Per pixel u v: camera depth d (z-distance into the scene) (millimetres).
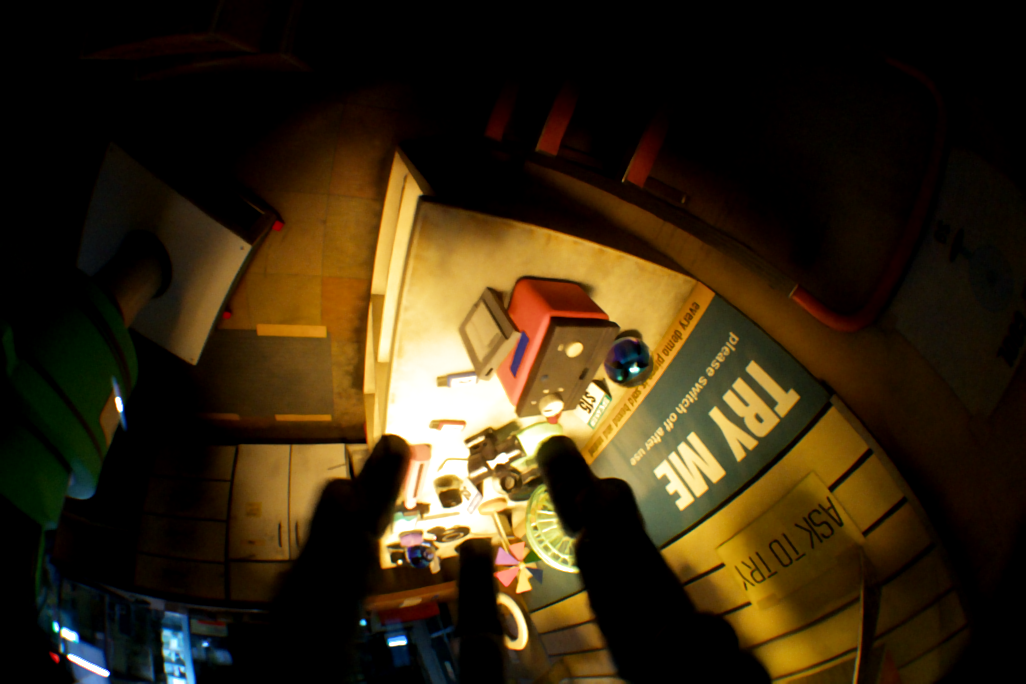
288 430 1386
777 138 295
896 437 176
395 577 1411
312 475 1269
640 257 369
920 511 116
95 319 206
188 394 989
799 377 297
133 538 583
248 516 964
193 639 2064
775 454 316
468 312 319
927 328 144
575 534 74
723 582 338
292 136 673
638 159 417
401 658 3876
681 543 422
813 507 250
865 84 137
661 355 501
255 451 1212
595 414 493
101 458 196
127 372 289
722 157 385
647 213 537
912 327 163
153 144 350
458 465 503
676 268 439
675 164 469
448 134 871
